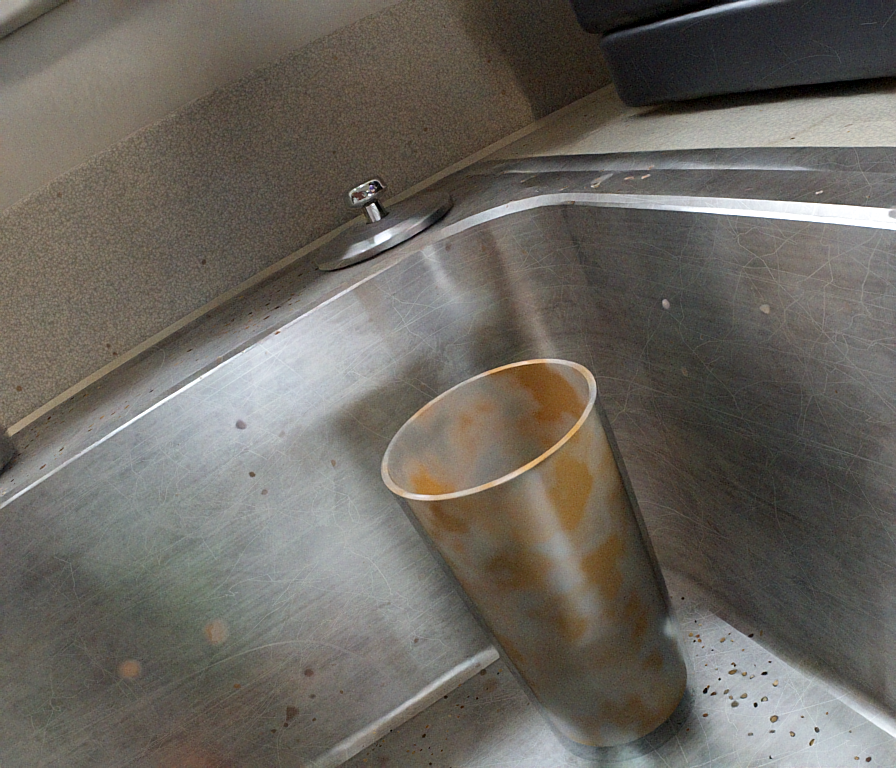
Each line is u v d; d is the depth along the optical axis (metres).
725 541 0.286
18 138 0.350
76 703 0.282
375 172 0.410
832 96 0.250
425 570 0.330
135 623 0.287
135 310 0.376
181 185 0.371
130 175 0.360
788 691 0.260
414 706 0.337
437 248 0.305
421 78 0.407
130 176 0.360
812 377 0.197
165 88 0.375
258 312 0.321
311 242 0.405
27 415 0.364
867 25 0.215
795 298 0.189
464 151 0.427
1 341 0.351
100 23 0.352
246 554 0.299
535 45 0.428
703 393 0.251
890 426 0.177
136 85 0.368
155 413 0.277
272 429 0.295
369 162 0.407
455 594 0.338
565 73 0.440
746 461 0.247
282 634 0.311
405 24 0.396
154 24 0.364
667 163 0.247
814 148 0.198
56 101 0.353
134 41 0.362
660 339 0.259
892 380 0.170
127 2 0.355
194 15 0.371
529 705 0.312
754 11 0.250
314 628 0.316
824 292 0.178
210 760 0.308
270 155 0.385
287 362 0.293
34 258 0.349
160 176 0.366
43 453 0.286
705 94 0.297
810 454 0.213
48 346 0.362
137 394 0.295
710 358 0.238
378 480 0.315
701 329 0.234
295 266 0.370
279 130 0.384
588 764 0.273
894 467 0.182
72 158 0.364
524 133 0.435
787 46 0.247
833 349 0.184
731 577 0.295
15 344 0.354
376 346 0.305
